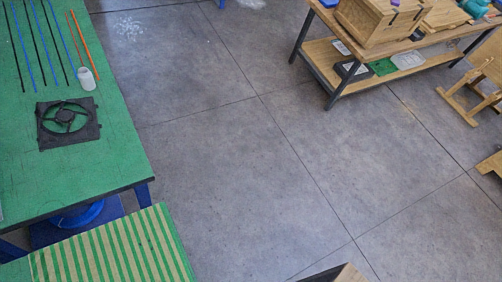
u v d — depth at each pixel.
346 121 2.416
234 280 1.606
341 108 2.485
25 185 0.891
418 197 2.153
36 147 0.960
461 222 2.112
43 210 0.864
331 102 2.337
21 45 1.167
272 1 3.140
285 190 1.963
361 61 1.912
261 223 1.809
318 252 1.784
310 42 2.557
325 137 2.279
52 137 0.970
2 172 0.897
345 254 1.811
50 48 1.188
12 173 0.901
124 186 0.954
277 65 2.612
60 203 0.883
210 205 1.804
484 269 1.948
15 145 0.949
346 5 1.926
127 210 1.689
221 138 2.081
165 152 1.935
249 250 1.708
